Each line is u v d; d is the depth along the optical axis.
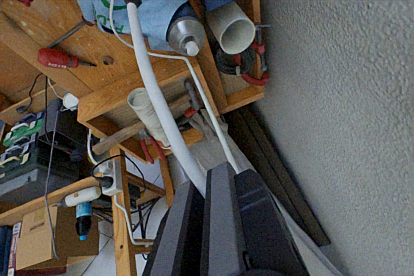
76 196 0.737
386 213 0.336
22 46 0.351
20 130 1.142
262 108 0.913
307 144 0.562
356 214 0.443
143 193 0.974
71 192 0.769
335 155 0.432
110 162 0.694
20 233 0.831
